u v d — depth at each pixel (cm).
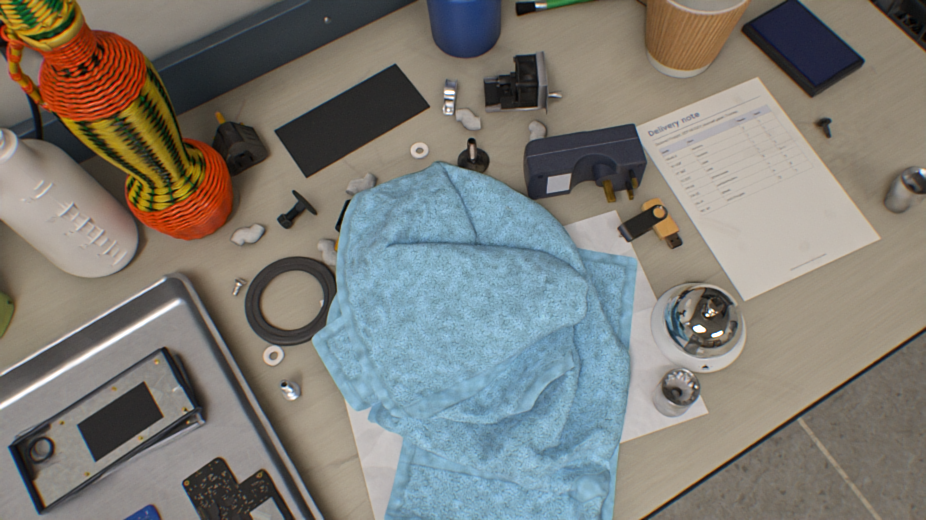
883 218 71.8
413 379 64.0
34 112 64.5
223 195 69.4
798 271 69.7
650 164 75.2
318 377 67.2
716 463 62.9
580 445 60.2
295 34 79.2
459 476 62.7
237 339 69.0
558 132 77.1
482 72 80.7
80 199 63.6
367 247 65.2
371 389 64.3
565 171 69.8
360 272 65.5
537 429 60.4
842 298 68.6
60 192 61.4
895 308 68.0
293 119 79.0
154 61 74.0
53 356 67.0
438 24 77.8
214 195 68.4
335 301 68.8
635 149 70.0
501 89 79.2
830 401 154.4
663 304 67.2
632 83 79.4
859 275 69.4
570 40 82.0
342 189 75.2
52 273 72.5
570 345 62.7
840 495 146.7
